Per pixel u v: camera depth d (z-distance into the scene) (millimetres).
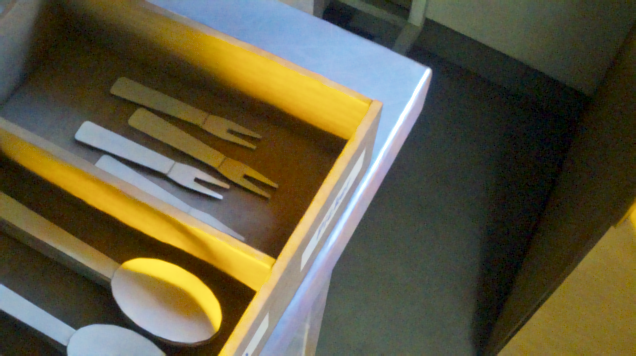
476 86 1422
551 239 997
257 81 365
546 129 1382
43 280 359
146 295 333
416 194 1333
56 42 414
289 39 417
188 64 385
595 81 1270
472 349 1222
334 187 319
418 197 1331
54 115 396
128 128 391
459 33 1369
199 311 329
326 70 408
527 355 952
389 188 1339
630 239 640
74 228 370
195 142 383
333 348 1230
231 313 351
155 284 335
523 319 920
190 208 368
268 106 379
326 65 409
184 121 392
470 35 1361
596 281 726
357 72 407
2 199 355
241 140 383
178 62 388
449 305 1252
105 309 353
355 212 380
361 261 1287
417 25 1295
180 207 369
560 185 1182
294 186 375
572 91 1319
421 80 405
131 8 366
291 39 417
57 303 355
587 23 1171
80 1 384
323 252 367
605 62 1219
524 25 1262
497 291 1259
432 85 1424
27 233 351
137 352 323
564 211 993
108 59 409
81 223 371
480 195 1330
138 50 398
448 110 1401
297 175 377
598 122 1037
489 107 1403
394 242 1299
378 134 392
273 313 328
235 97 388
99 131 388
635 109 758
